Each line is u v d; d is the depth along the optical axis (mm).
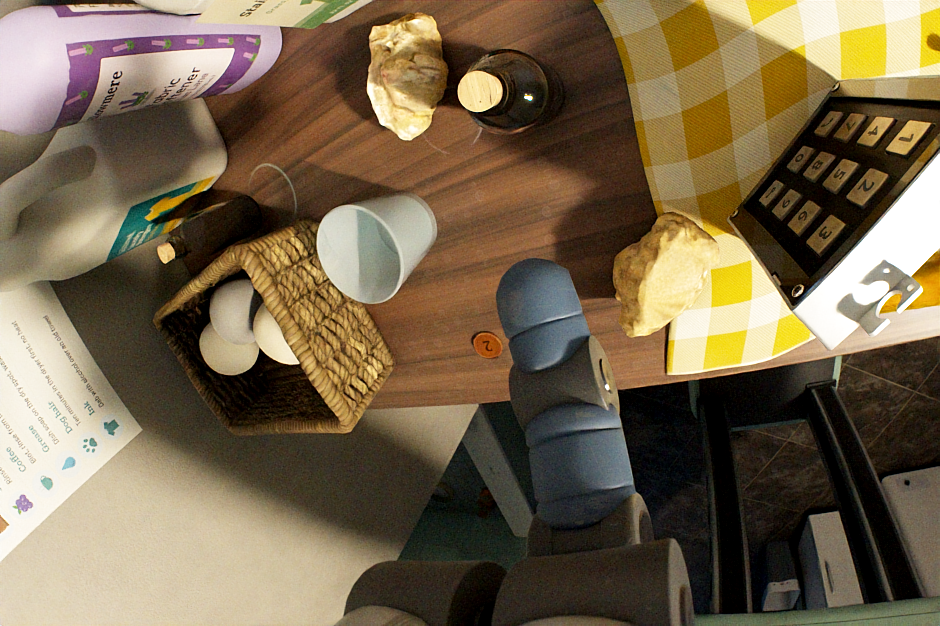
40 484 245
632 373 279
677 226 185
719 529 704
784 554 1472
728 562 630
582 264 252
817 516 1317
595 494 64
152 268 397
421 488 770
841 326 103
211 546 393
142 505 335
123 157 222
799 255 122
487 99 129
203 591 364
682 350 251
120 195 225
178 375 410
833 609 303
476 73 125
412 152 255
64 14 104
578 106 203
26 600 200
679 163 196
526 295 79
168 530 353
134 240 317
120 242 292
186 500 383
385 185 275
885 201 82
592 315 268
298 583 483
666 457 1551
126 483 326
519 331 80
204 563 377
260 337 307
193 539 376
